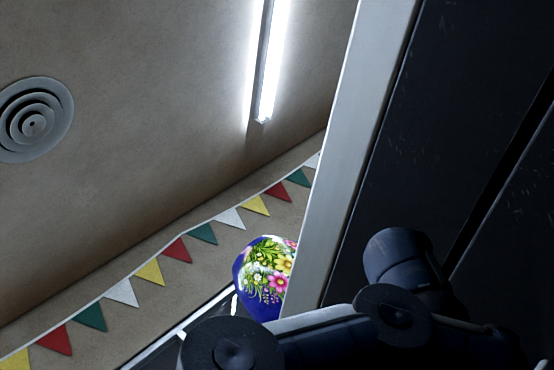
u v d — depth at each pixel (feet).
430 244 0.508
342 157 1.038
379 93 0.912
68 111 10.897
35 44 9.595
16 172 10.875
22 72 9.721
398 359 0.355
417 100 0.869
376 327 0.355
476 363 0.361
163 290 14.448
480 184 0.863
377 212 1.043
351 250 1.145
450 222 0.937
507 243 0.880
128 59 11.310
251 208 16.713
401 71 0.865
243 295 2.039
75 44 10.185
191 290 14.550
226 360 0.309
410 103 0.880
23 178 11.088
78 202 12.650
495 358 0.364
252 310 2.017
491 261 0.917
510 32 0.725
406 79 0.865
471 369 0.361
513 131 0.786
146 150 13.343
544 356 0.935
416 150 0.915
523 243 0.860
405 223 1.008
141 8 10.812
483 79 0.780
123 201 13.815
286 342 0.329
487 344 0.368
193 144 14.585
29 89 10.019
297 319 0.351
